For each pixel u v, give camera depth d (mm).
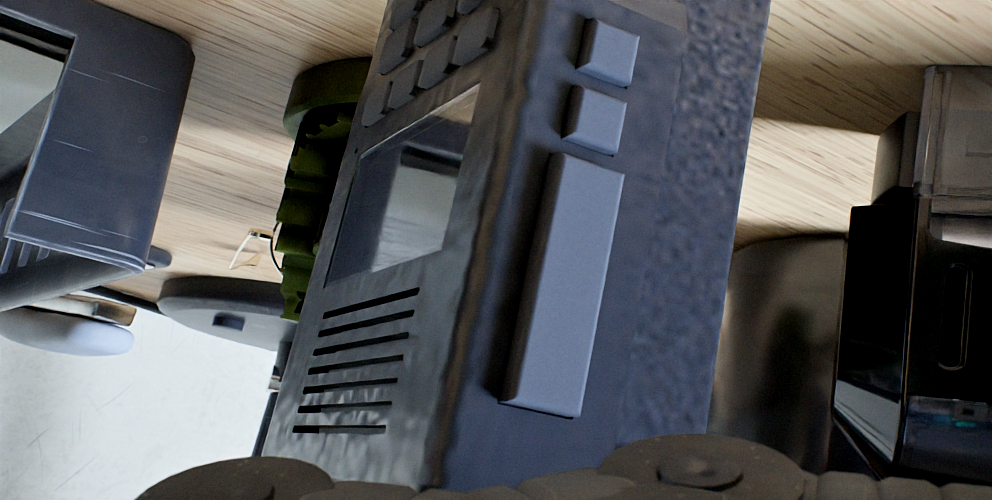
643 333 121
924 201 195
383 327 127
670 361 122
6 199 385
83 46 236
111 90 238
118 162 236
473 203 116
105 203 232
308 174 258
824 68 218
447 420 107
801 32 205
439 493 86
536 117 117
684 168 128
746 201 305
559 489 84
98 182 232
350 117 248
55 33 256
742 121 133
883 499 82
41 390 664
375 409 127
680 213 126
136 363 700
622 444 118
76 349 492
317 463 132
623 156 122
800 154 265
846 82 223
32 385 662
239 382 741
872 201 220
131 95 240
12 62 271
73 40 236
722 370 328
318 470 91
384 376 122
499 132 117
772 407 307
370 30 234
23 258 339
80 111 233
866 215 207
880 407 190
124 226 234
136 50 243
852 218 210
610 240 116
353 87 245
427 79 141
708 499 81
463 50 132
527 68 118
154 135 242
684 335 123
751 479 85
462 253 114
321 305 152
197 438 719
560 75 120
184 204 412
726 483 84
